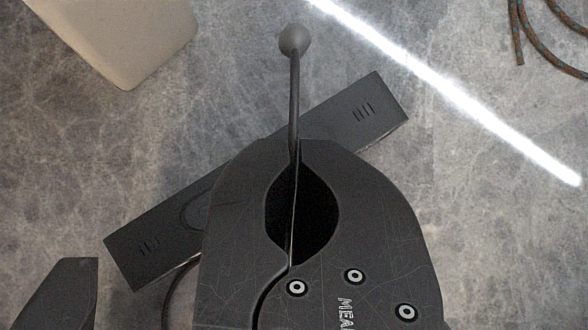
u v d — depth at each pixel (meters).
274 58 0.389
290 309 0.122
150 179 0.375
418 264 0.137
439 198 0.380
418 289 0.130
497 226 0.379
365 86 0.312
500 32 0.397
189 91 0.384
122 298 0.365
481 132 0.387
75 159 0.376
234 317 0.120
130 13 0.289
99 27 0.277
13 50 0.384
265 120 0.383
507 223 0.379
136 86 0.376
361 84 0.312
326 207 0.170
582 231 0.380
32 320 0.194
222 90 0.385
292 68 0.218
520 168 0.385
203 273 0.130
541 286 0.374
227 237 0.141
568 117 0.391
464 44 0.395
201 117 0.382
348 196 0.160
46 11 0.237
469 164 0.384
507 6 0.400
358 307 0.124
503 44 0.396
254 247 0.138
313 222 0.184
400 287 0.130
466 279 0.373
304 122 0.308
